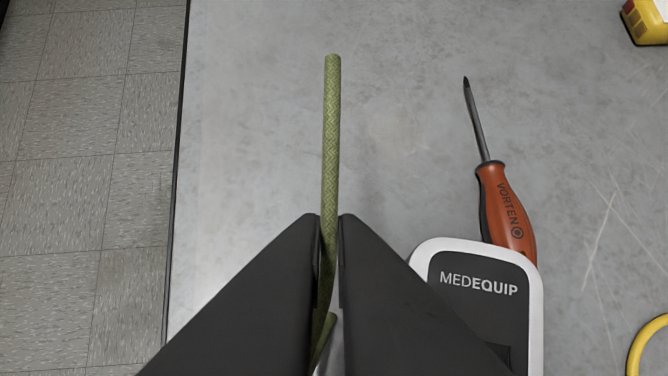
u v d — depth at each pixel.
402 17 0.335
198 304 0.244
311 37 0.326
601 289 0.250
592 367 0.233
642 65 0.320
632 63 0.320
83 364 1.067
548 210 0.270
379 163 0.282
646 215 0.270
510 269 0.198
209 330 0.085
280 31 0.328
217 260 0.255
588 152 0.288
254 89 0.305
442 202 0.272
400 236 0.262
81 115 1.367
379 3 0.341
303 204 0.270
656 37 0.316
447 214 0.268
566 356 0.235
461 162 0.284
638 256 0.259
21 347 1.081
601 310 0.245
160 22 1.531
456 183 0.277
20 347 1.081
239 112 0.297
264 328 0.086
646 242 0.263
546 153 0.287
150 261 1.178
